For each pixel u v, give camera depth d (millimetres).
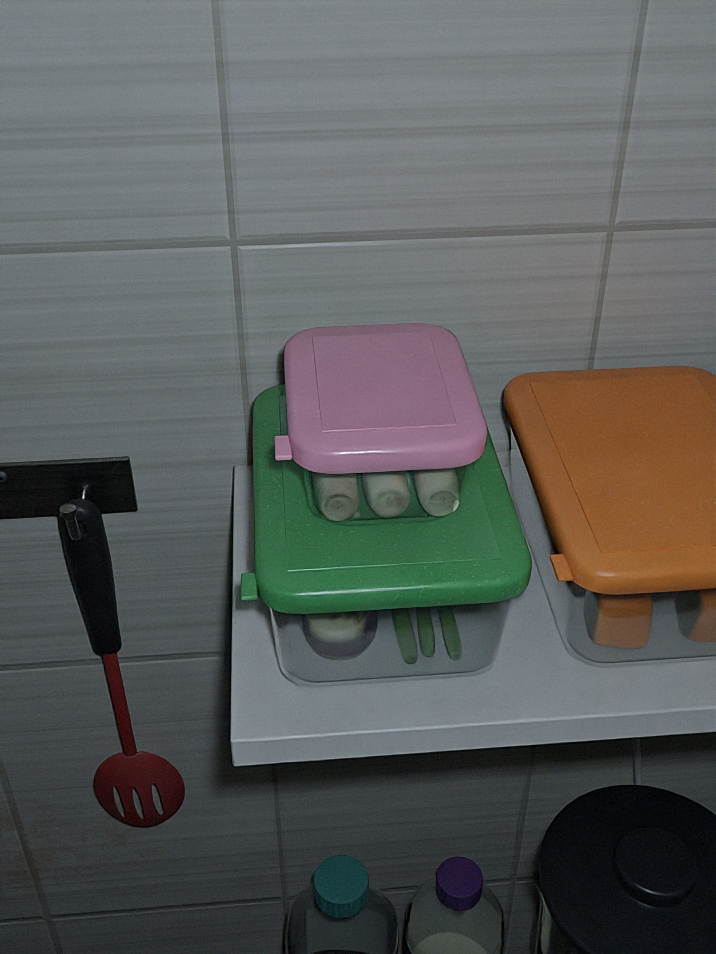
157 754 775
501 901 932
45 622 688
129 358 579
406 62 498
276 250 549
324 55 493
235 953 944
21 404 590
